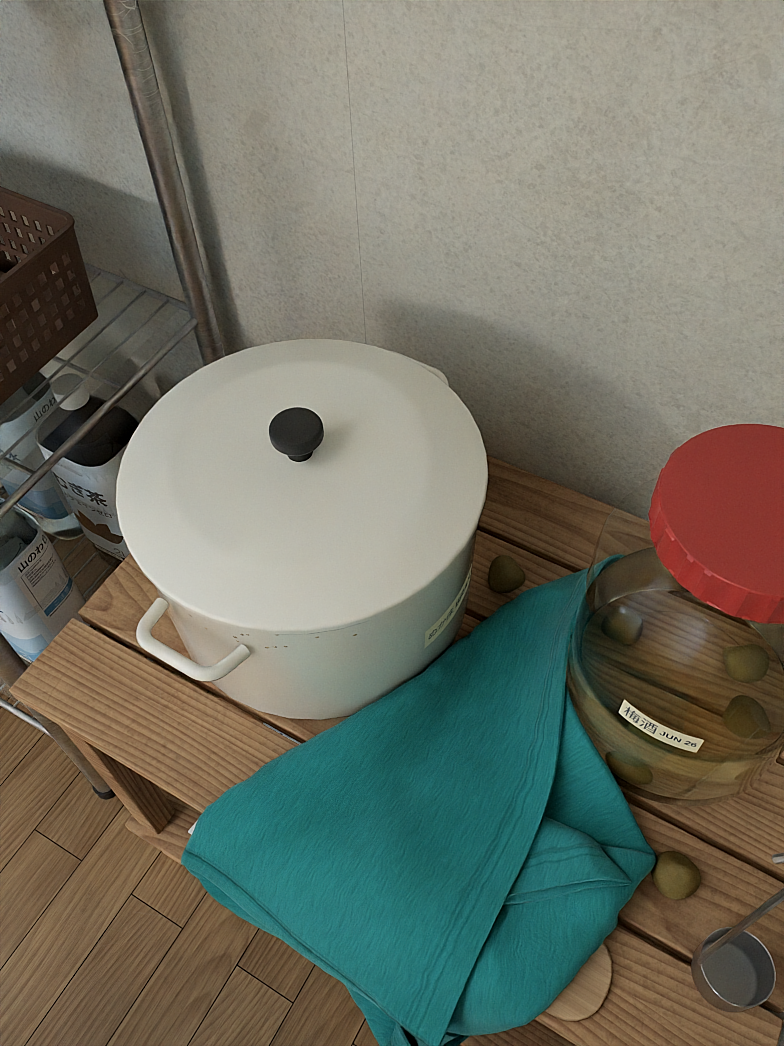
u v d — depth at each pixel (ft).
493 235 2.245
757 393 2.185
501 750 2.142
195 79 2.377
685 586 1.582
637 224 2.017
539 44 1.834
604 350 2.332
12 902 3.464
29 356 2.745
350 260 2.573
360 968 1.945
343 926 1.963
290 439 1.917
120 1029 3.205
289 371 2.177
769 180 1.796
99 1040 3.188
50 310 2.958
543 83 1.889
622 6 1.700
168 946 3.357
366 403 2.105
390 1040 2.179
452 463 2.016
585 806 2.062
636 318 2.206
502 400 2.675
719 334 2.117
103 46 2.462
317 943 1.992
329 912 1.976
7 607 3.042
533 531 2.565
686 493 1.600
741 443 1.664
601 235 2.085
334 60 2.112
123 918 3.418
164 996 3.261
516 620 2.337
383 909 1.927
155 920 3.411
